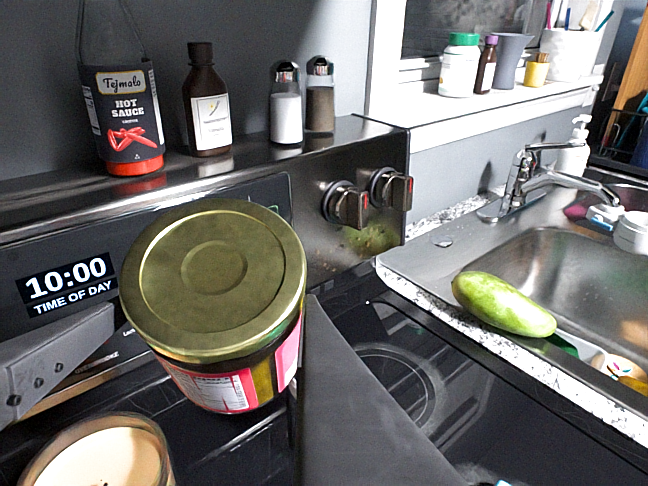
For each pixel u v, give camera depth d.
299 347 0.117
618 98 1.188
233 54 0.485
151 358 0.402
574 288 0.875
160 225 0.175
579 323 0.879
